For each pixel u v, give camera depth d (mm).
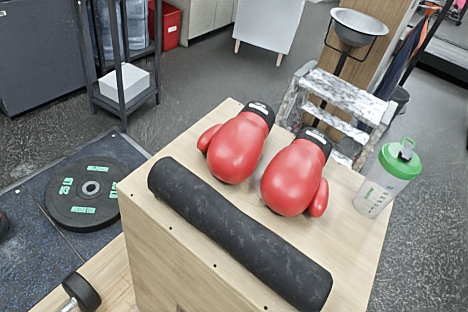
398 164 626
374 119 1116
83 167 1590
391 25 1653
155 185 630
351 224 723
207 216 582
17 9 1508
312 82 1234
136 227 734
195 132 862
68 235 1361
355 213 750
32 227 1357
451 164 2286
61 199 1431
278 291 534
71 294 1076
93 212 1413
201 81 2501
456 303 1464
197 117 2154
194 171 757
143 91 2010
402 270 1547
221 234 573
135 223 724
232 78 2620
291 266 523
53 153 1696
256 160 723
